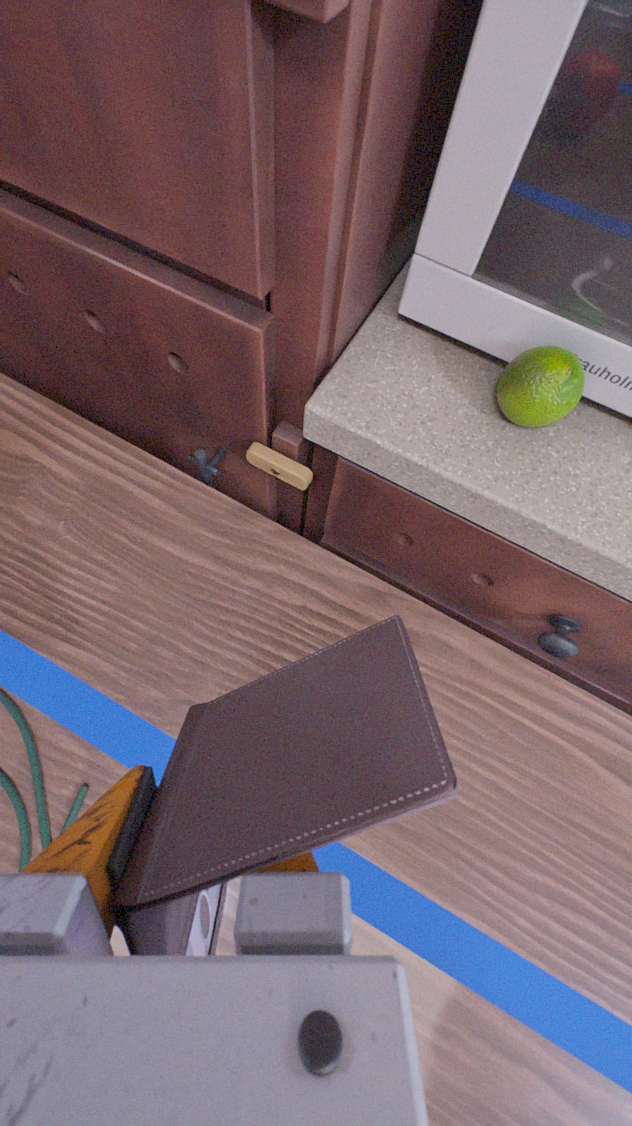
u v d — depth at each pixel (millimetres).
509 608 461
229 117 209
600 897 283
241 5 174
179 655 320
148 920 104
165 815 112
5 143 287
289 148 226
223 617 332
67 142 264
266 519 364
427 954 266
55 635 319
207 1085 57
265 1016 62
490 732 315
